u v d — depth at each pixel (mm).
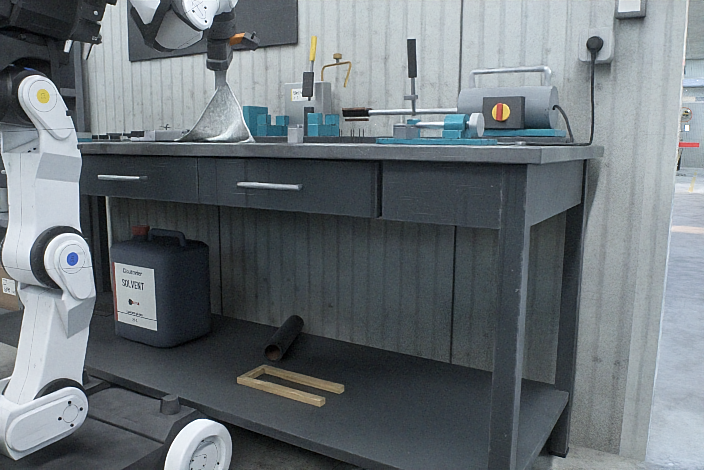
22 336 1321
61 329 1311
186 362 1828
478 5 1703
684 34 1449
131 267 1945
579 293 1594
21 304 2500
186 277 1965
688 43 19245
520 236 1036
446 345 1903
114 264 1992
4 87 1143
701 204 8759
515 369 1073
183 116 2380
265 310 2287
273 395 1597
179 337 1961
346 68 1959
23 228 1254
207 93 2296
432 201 1119
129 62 2508
